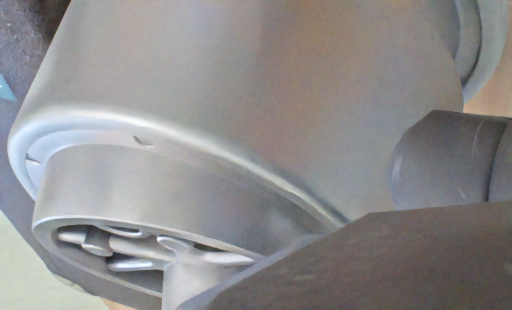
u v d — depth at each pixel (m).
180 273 0.172
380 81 0.152
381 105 0.151
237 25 0.146
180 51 0.144
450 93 0.170
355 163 0.146
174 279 0.173
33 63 0.276
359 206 0.146
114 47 0.149
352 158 0.146
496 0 0.180
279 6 0.148
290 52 0.145
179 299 0.170
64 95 0.149
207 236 0.142
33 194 0.190
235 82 0.141
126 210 0.144
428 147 0.108
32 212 0.417
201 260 0.166
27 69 0.281
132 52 0.147
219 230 0.142
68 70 0.153
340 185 0.143
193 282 0.169
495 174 0.102
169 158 0.145
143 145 0.146
